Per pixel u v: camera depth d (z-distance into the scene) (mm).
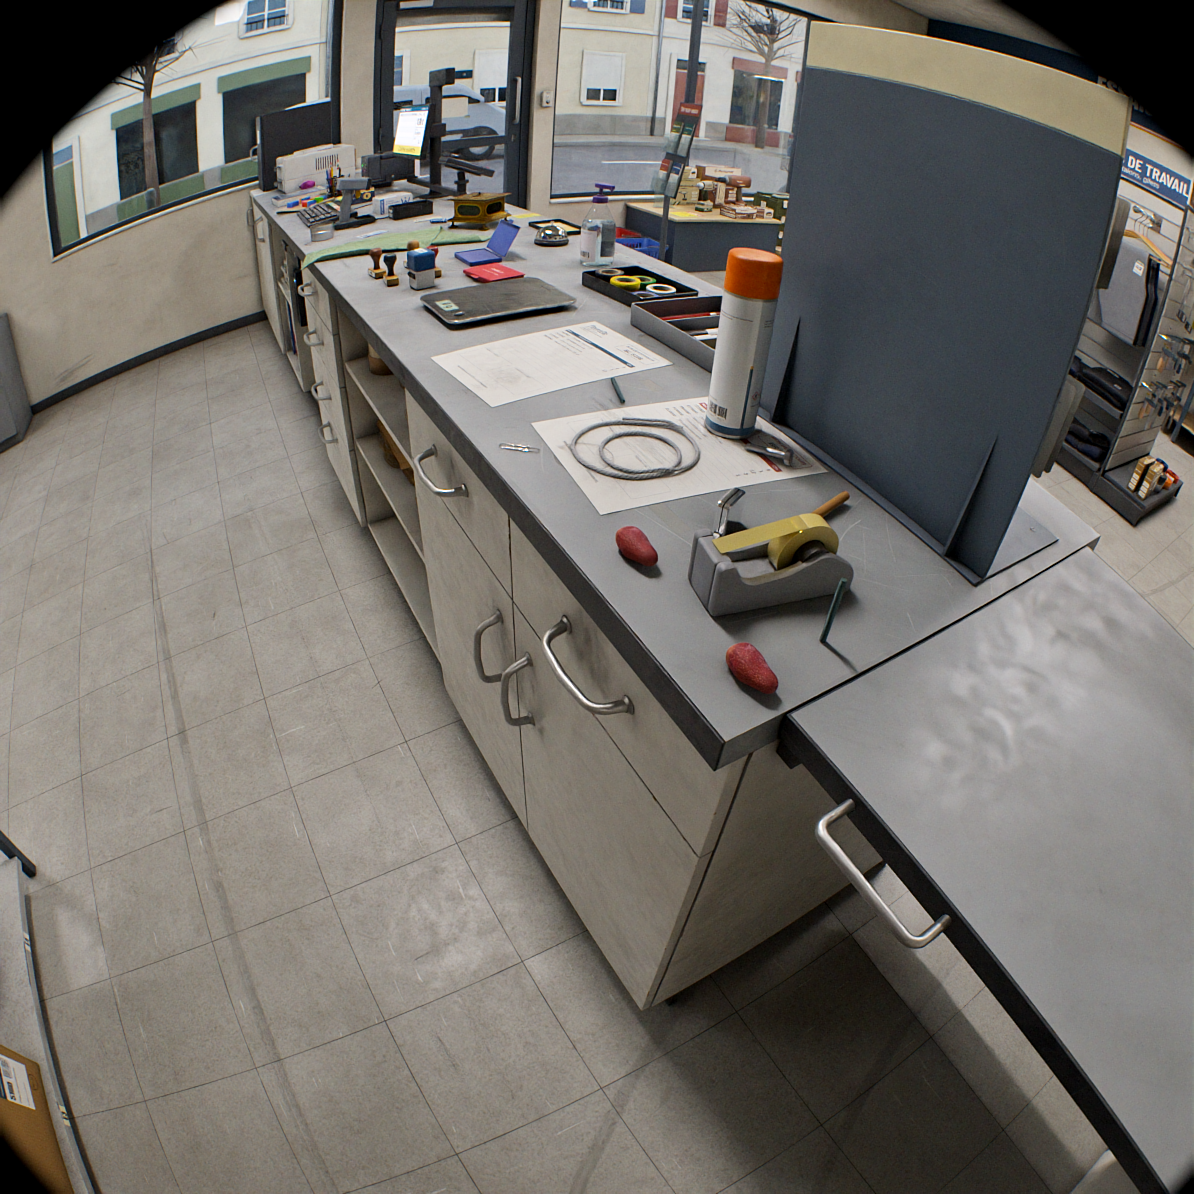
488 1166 1004
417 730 1652
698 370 982
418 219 1747
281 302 2746
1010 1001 405
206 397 2866
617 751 791
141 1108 937
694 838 691
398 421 1387
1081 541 780
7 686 1611
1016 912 438
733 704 559
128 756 1512
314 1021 1157
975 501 660
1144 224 2044
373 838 1449
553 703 933
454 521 1056
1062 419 600
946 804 503
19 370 2676
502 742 1286
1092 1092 334
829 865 1087
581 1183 995
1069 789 514
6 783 1386
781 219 4499
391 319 1103
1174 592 2315
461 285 1238
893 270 619
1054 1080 1085
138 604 1884
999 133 416
